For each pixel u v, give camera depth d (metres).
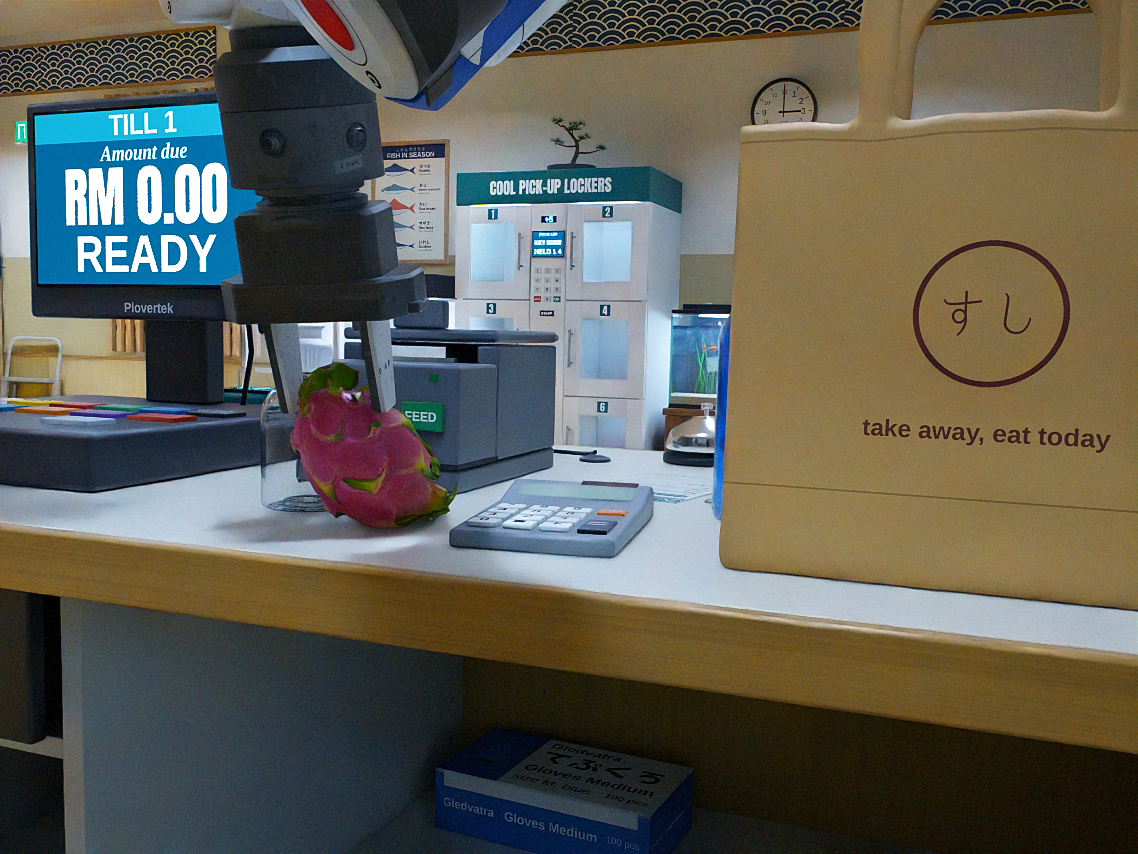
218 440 0.919
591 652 0.525
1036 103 4.527
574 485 0.746
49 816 1.343
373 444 0.652
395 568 0.576
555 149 5.081
